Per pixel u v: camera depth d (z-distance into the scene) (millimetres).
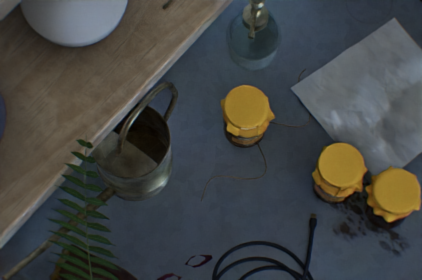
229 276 1443
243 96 1435
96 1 886
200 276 1443
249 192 1487
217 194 1485
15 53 962
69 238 946
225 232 1466
